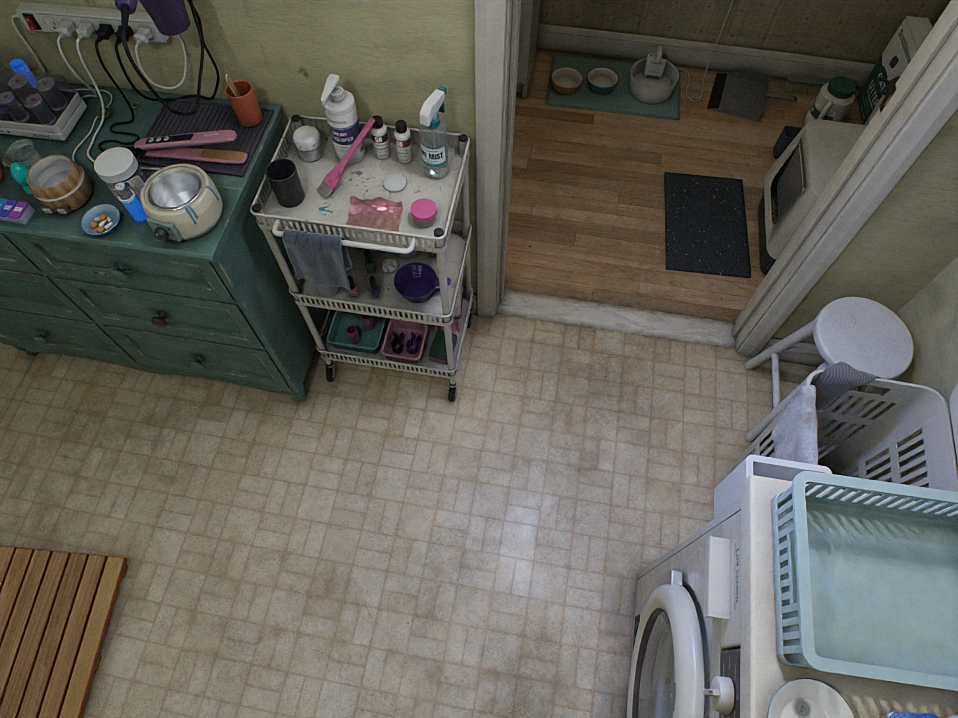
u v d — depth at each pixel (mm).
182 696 1644
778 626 844
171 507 1873
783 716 802
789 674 831
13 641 1670
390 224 1388
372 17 1245
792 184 2031
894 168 1317
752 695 822
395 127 1390
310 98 1459
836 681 826
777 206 2311
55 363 2097
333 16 1258
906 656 836
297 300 1660
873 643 844
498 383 2049
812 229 1608
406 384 2050
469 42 1258
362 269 1714
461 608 1740
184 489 1898
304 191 1435
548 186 2424
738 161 2476
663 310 2168
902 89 1236
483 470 1918
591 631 1710
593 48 2732
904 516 920
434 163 1399
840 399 1523
